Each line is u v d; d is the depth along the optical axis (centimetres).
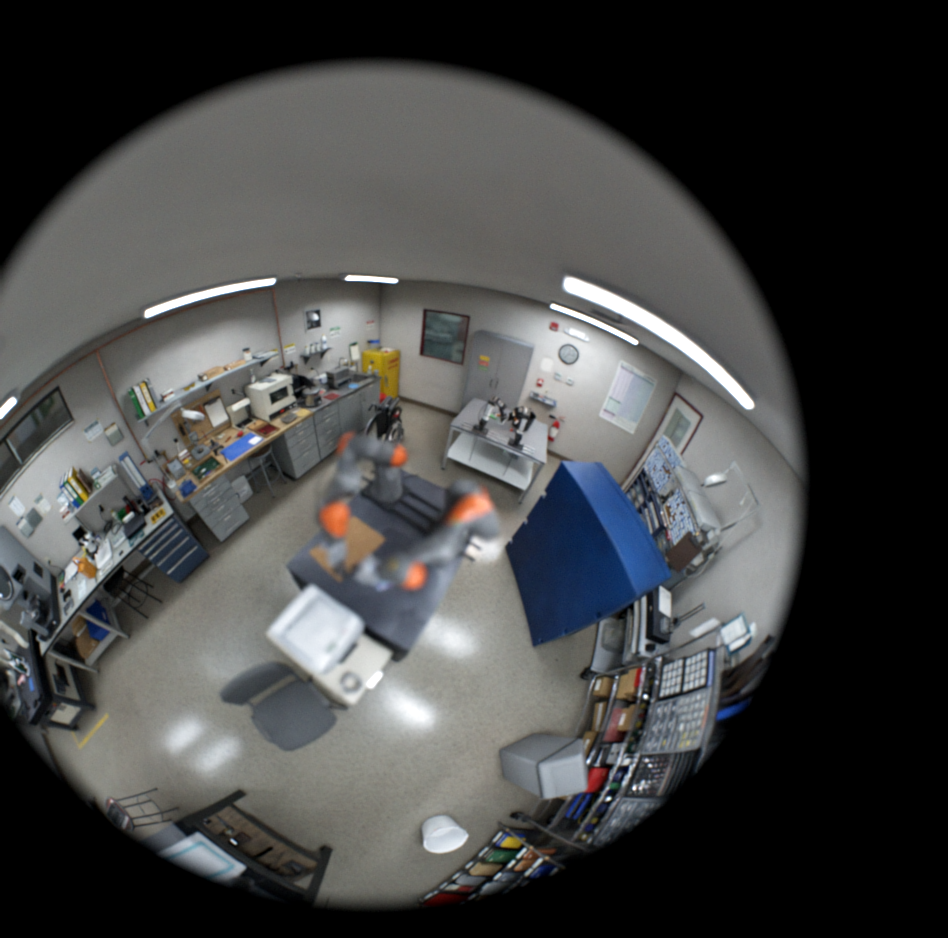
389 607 126.4
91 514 138.3
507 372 306.3
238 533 260.8
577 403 294.7
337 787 83.8
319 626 108.9
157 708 100.7
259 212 28.5
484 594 210.7
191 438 203.7
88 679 81.2
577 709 106.6
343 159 13.3
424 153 11.1
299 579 145.7
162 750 67.8
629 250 14.7
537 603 174.6
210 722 109.7
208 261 56.4
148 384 142.9
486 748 103.4
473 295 290.7
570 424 321.8
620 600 87.0
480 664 161.8
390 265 152.7
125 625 152.5
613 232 12.8
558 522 161.0
